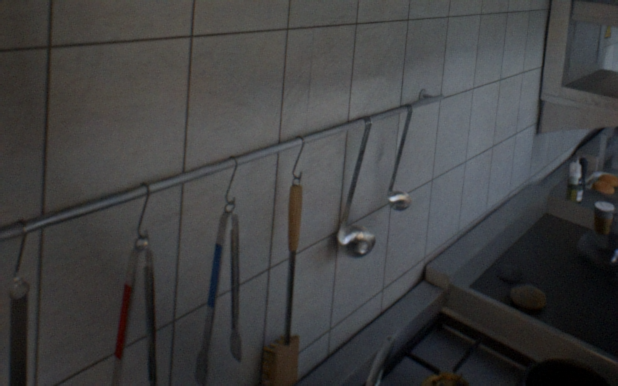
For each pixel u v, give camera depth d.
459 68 1.644
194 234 0.920
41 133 0.703
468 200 1.813
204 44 0.890
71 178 0.741
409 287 1.554
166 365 0.905
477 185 1.859
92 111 0.754
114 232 0.802
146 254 0.805
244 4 0.948
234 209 0.985
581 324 1.527
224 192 0.962
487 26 1.771
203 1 0.879
